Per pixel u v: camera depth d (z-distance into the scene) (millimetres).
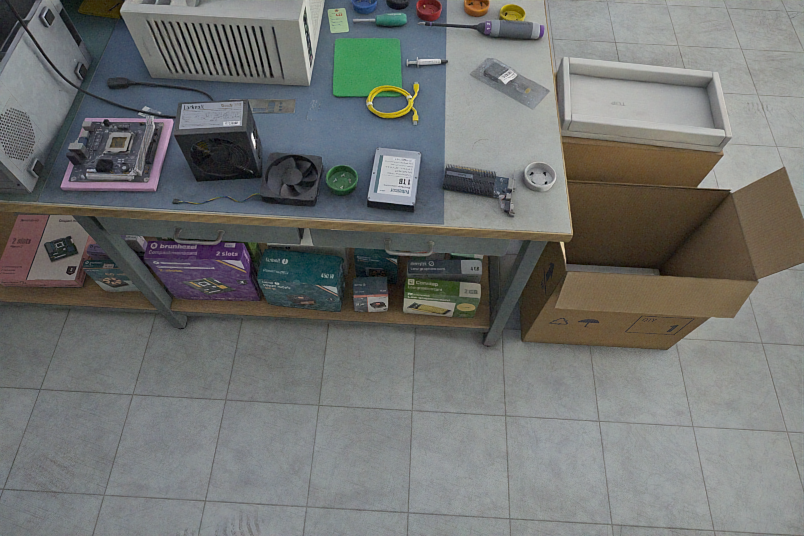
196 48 1253
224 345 1834
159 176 1194
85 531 1560
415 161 1199
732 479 1664
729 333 1893
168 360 1805
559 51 2554
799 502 1637
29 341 1826
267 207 1164
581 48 2567
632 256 1877
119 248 1389
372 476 1647
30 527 1562
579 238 1795
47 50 1194
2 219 1853
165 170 1205
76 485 1618
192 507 1596
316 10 1373
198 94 1316
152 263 1514
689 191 1546
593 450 1696
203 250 1503
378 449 1684
